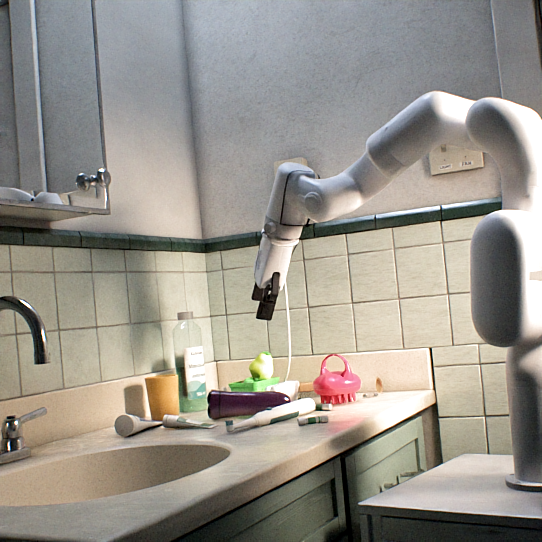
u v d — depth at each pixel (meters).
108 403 1.595
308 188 1.450
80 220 1.608
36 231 1.474
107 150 1.708
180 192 1.946
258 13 1.938
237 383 1.757
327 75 1.856
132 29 1.832
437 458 1.741
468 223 1.699
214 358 1.989
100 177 1.416
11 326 1.399
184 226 1.947
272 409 1.445
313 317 1.865
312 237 1.862
